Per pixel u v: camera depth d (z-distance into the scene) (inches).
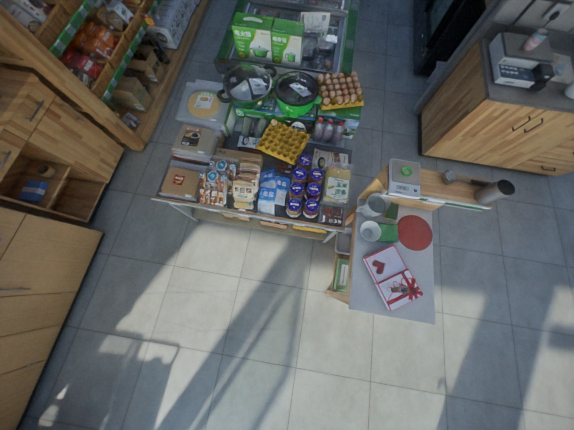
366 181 86.18
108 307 69.64
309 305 71.75
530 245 80.42
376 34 111.73
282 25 53.60
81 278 68.19
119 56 71.90
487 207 34.01
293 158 56.17
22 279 52.98
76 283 66.83
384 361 67.59
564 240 81.43
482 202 33.69
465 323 71.64
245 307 70.94
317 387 64.97
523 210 84.59
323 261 76.21
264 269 74.75
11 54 52.00
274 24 53.61
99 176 75.18
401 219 48.43
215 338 67.98
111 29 72.73
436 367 67.55
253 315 70.30
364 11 116.81
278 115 57.35
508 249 79.68
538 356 69.40
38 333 58.55
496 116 63.82
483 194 32.88
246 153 55.79
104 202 80.09
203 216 73.24
